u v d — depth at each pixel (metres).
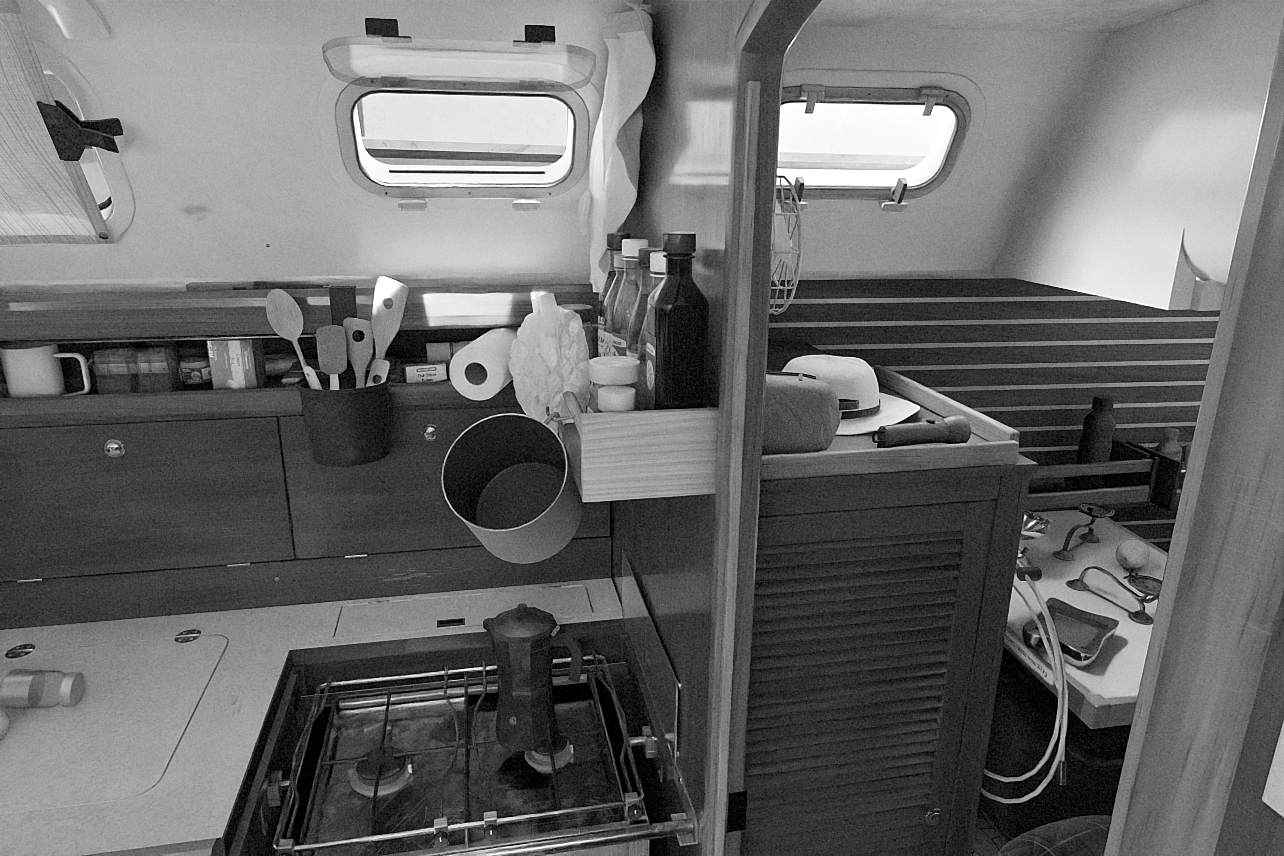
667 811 1.329
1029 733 1.548
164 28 1.200
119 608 1.585
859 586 1.262
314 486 1.590
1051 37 1.398
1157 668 0.331
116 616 1.588
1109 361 2.230
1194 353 2.256
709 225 0.933
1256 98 1.151
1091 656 1.421
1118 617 1.601
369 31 1.116
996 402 2.223
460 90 1.333
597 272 1.440
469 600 1.676
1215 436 0.292
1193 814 0.314
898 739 1.356
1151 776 0.326
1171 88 1.287
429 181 1.447
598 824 1.220
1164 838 0.323
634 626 1.505
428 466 1.623
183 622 1.585
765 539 1.193
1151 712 0.327
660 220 1.167
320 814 1.233
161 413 1.493
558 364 1.050
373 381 1.512
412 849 1.172
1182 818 0.317
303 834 1.151
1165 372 2.262
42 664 1.449
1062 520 2.020
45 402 1.453
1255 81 1.151
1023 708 1.606
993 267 1.747
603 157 1.341
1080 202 1.490
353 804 1.253
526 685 1.288
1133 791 0.339
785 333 2.091
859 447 1.299
